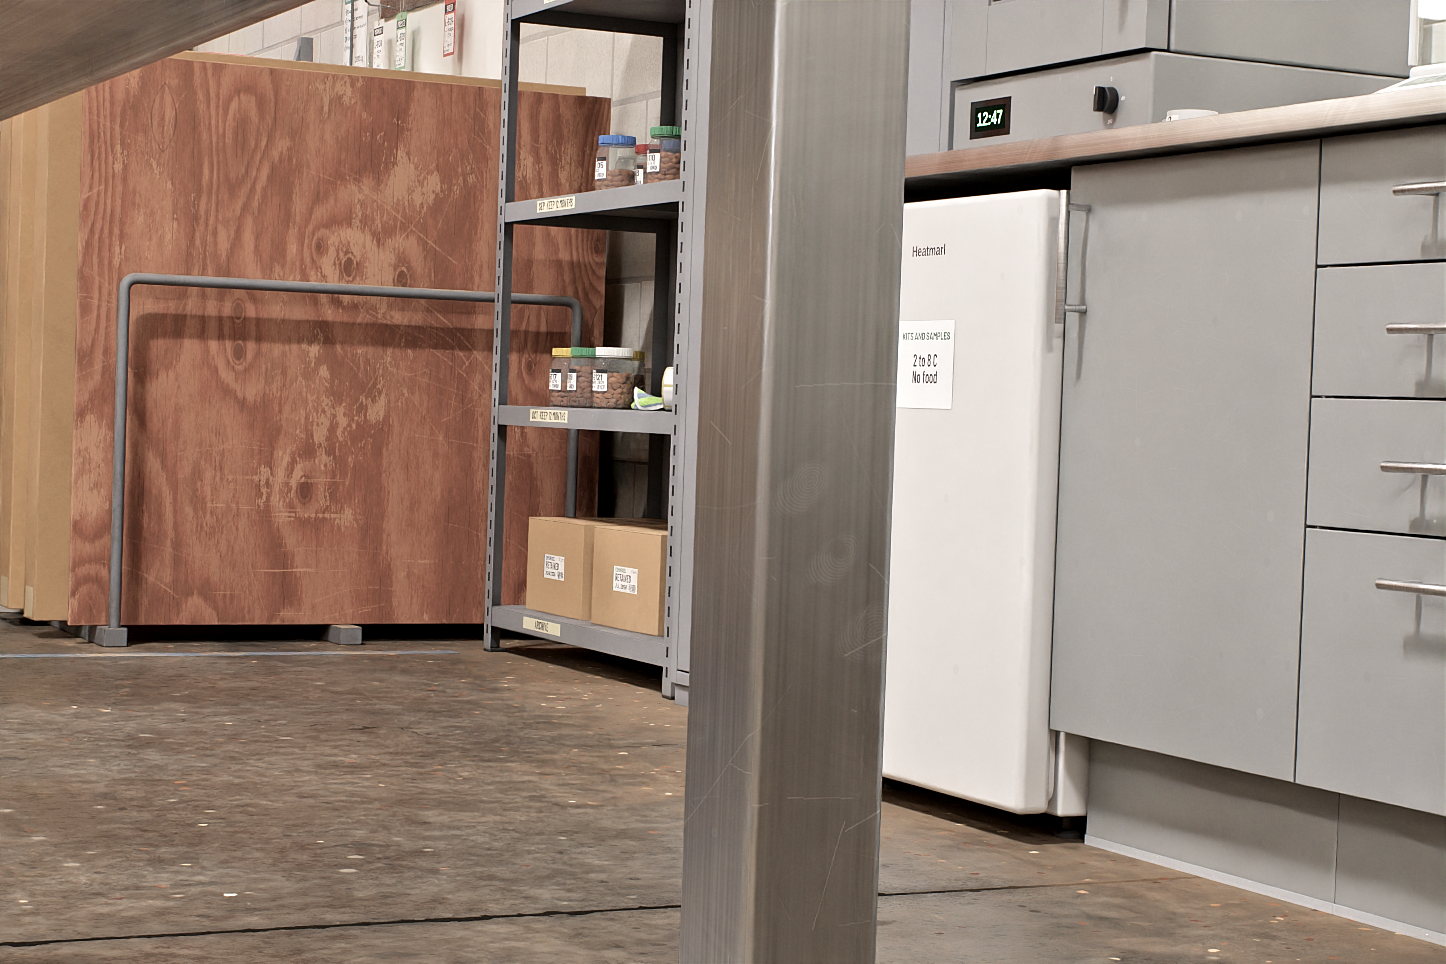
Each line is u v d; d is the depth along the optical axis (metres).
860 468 0.624
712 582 0.633
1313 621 3.009
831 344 0.619
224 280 5.773
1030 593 3.467
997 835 3.559
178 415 5.803
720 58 0.635
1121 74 3.604
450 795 3.743
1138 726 3.304
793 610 0.617
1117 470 3.354
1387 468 2.838
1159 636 3.269
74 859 3.133
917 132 4.221
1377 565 2.915
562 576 5.681
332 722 4.526
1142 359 3.311
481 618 6.133
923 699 3.686
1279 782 3.160
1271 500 3.080
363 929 2.783
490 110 6.091
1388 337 2.906
